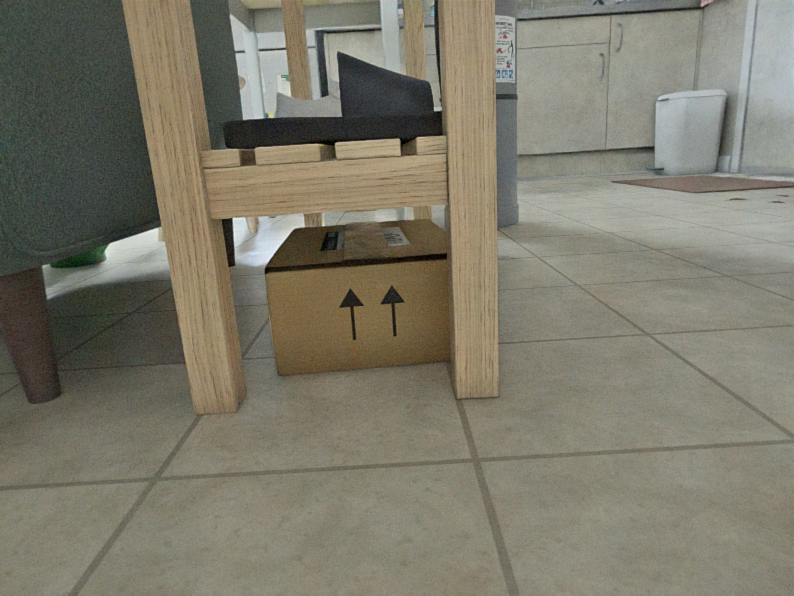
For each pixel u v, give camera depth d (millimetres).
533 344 590
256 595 274
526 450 387
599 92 3048
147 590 281
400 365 552
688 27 2962
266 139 497
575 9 2897
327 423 445
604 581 268
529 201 2038
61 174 475
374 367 551
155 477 383
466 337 456
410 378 522
